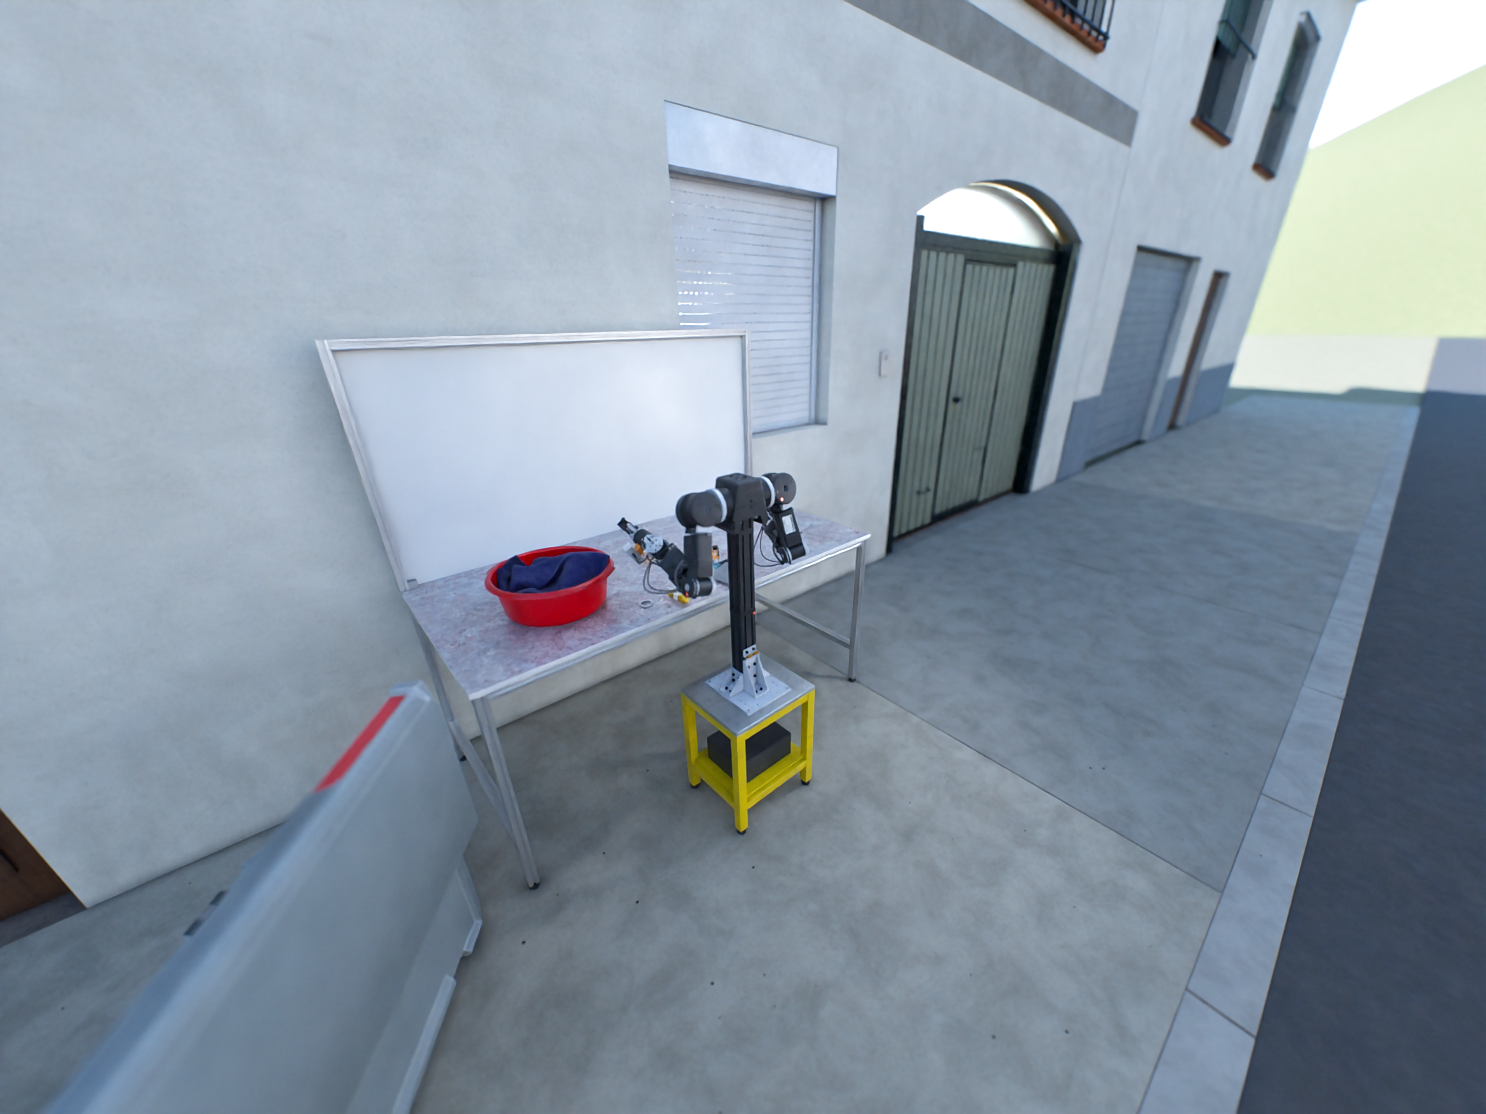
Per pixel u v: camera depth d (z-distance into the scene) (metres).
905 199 3.069
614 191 2.050
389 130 1.594
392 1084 1.186
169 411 1.483
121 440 1.443
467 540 2.032
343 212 1.585
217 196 1.420
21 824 1.546
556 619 1.657
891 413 3.608
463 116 1.694
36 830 1.570
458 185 1.739
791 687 1.923
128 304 1.380
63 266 1.298
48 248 1.276
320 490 1.753
